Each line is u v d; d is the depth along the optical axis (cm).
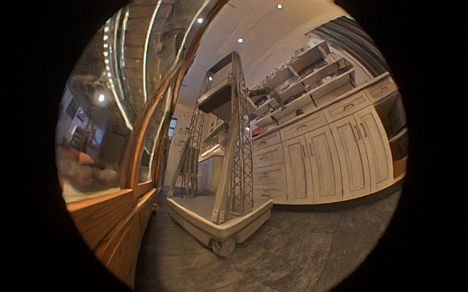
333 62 56.1
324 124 59.8
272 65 190.1
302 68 118.7
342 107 45.1
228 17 105.2
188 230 34.3
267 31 135.3
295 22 83.0
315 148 65.3
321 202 48.5
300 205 67.3
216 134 335.0
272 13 78.6
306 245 20.1
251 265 17.2
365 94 22.2
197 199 67.0
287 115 146.2
